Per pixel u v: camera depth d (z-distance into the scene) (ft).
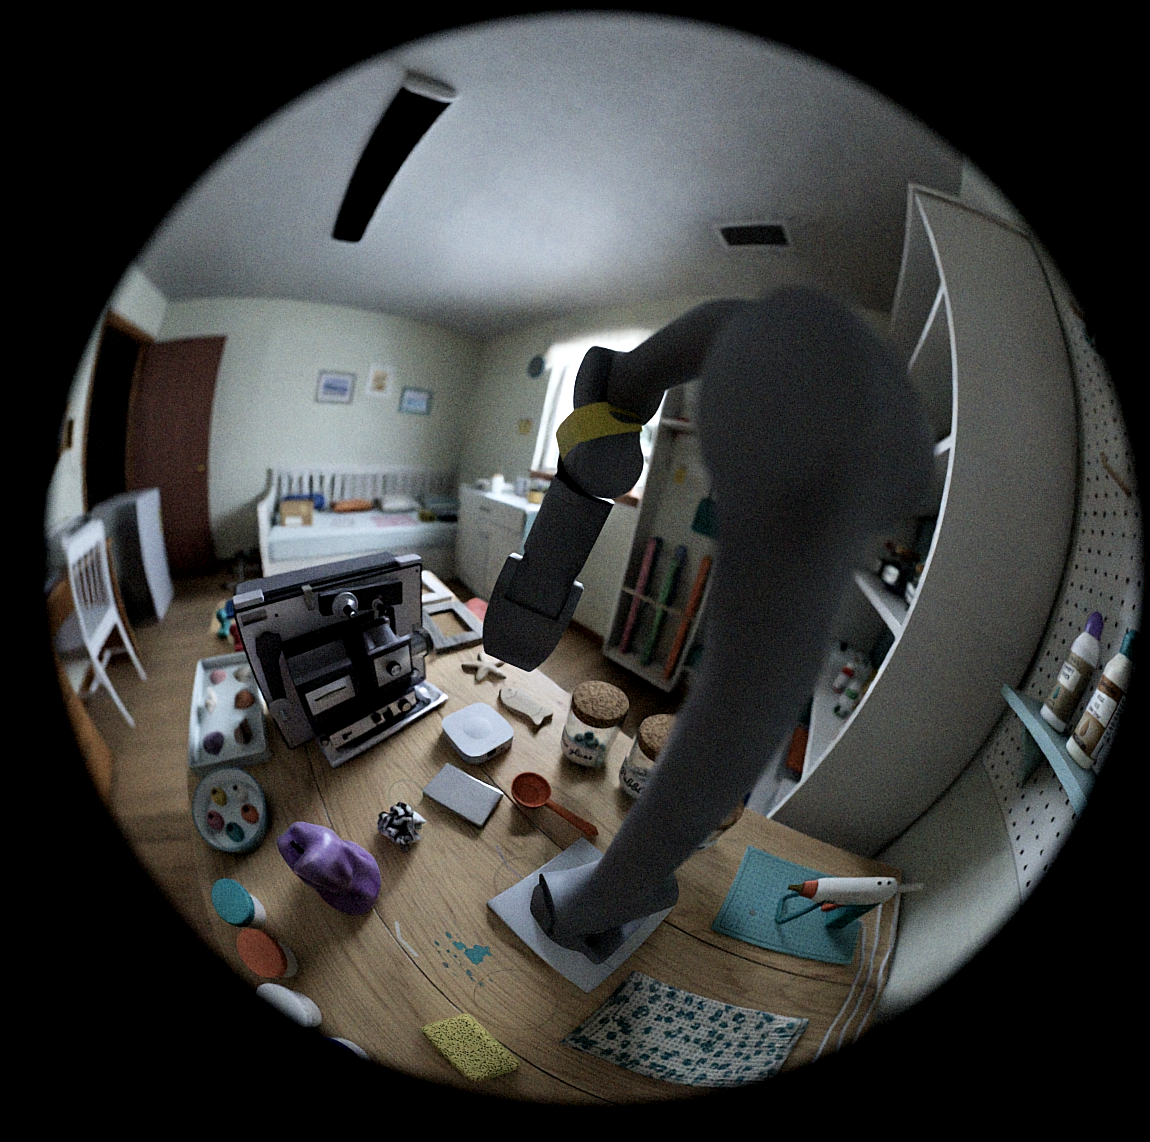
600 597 7.022
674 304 4.984
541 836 0.957
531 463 8.072
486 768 1.235
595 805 1.163
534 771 1.291
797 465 0.185
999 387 0.412
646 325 5.235
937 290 0.785
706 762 0.297
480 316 7.124
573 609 0.997
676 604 5.851
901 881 0.445
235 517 4.997
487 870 0.745
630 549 5.623
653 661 6.212
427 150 1.093
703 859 0.899
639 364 0.591
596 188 2.187
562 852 0.878
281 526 5.012
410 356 7.731
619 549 6.569
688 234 2.874
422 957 0.306
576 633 7.454
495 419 9.015
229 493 4.654
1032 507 0.395
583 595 7.341
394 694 1.283
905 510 0.218
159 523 2.209
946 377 1.081
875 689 1.024
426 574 2.978
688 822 0.315
